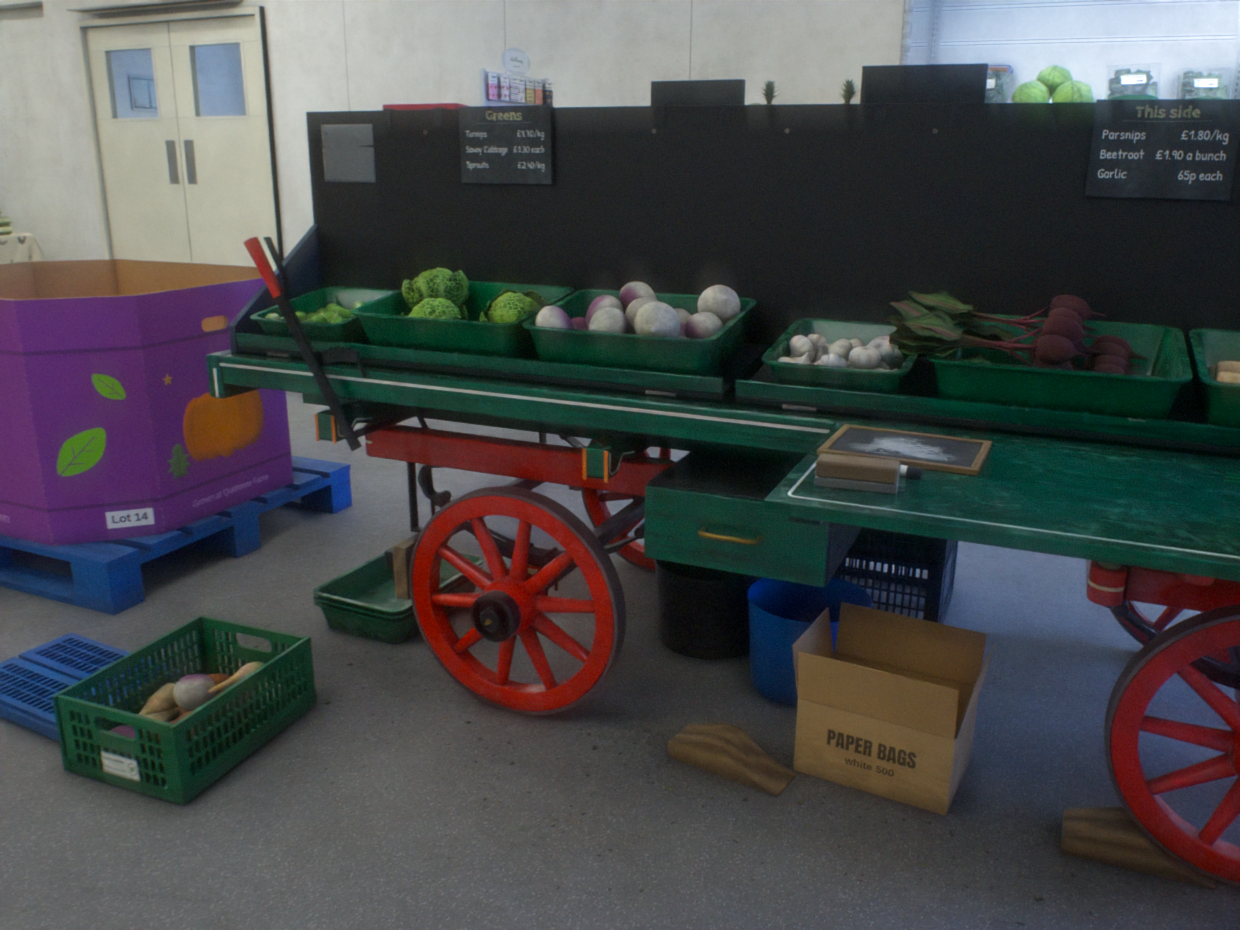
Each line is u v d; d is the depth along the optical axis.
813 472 1.443
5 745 2.056
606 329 1.903
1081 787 1.956
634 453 2.035
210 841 1.775
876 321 2.012
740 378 1.940
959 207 1.896
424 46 6.084
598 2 5.589
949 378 1.677
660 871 1.716
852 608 2.122
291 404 4.991
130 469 2.744
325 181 2.454
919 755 1.866
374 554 3.094
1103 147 1.760
